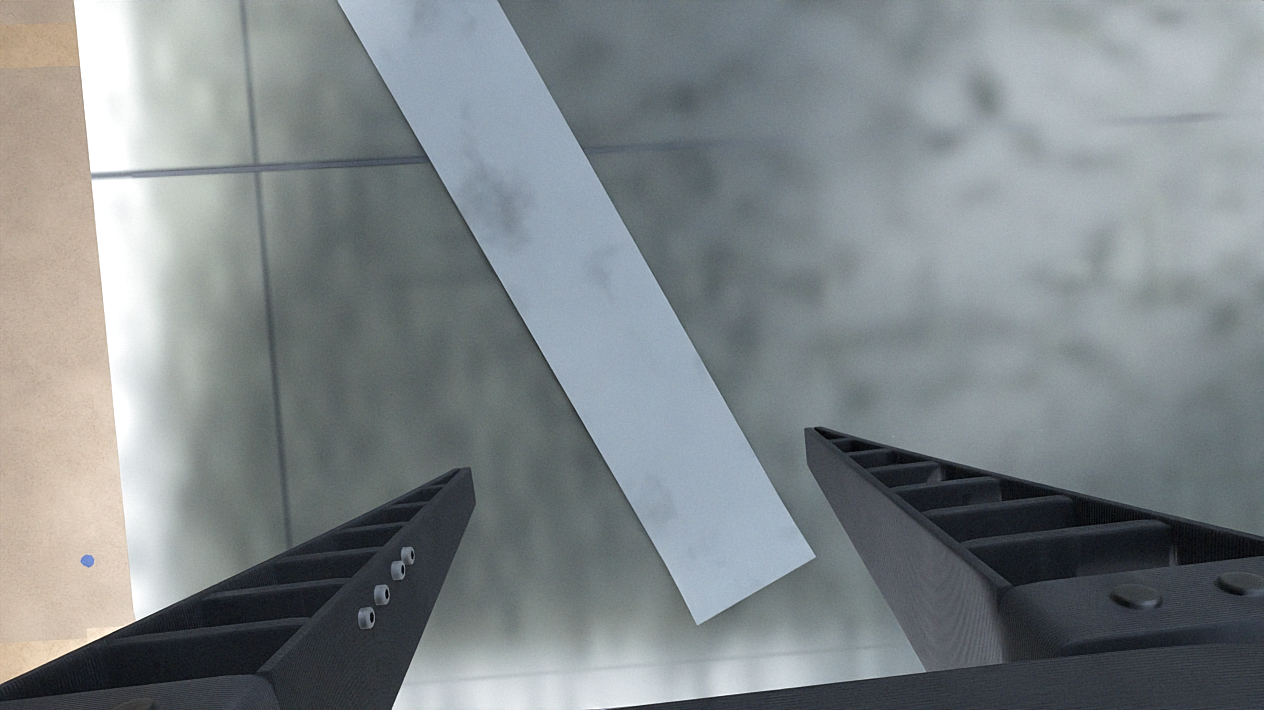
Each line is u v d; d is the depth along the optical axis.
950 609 0.105
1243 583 0.083
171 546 0.297
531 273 0.296
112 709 0.084
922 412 0.306
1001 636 0.090
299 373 0.295
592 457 0.302
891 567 0.131
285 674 0.092
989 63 0.301
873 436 0.306
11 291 1.157
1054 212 0.305
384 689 0.122
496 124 0.293
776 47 0.296
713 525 0.304
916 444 0.307
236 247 0.292
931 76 0.299
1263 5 0.303
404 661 0.133
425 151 0.292
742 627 0.308
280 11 0.289
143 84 0.288
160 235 0.291
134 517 0.295
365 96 0.291
